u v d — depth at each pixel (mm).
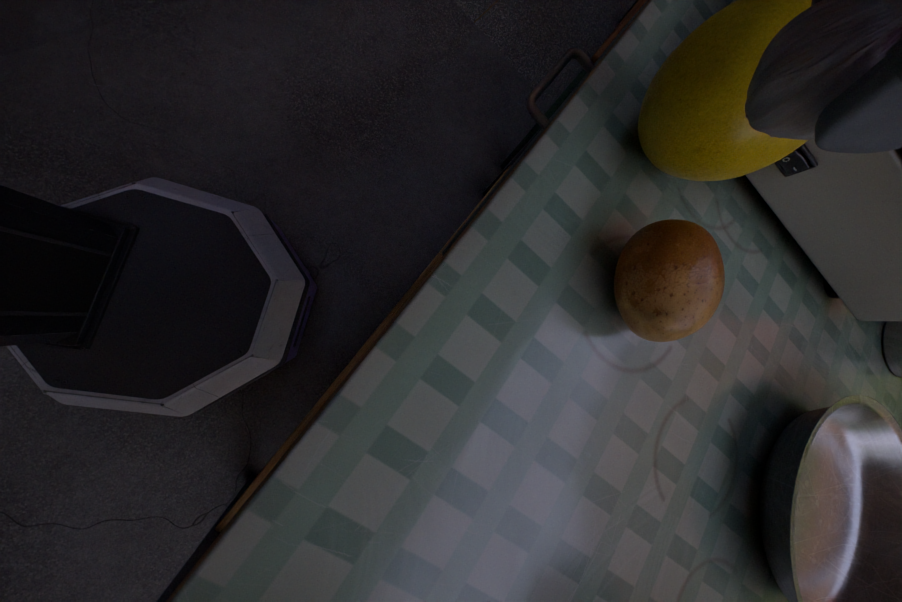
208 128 801
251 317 590
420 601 159
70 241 441
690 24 274
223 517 588
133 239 536
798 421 259
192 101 793
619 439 211
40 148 689
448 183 1020
